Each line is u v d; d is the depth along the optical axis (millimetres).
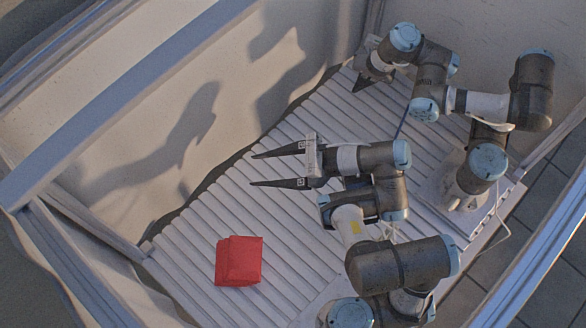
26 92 549
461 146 1305
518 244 1989
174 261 1202
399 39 940
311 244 1211
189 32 528
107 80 718
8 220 482
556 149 2160
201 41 522
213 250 1223
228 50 930
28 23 580
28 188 460
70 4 614
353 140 1320
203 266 1196
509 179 1276
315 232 1223
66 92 673
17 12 554
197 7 773
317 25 1131
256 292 1180
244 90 1090
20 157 617
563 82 990
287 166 1306
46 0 577
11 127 614
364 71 1122
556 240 442
